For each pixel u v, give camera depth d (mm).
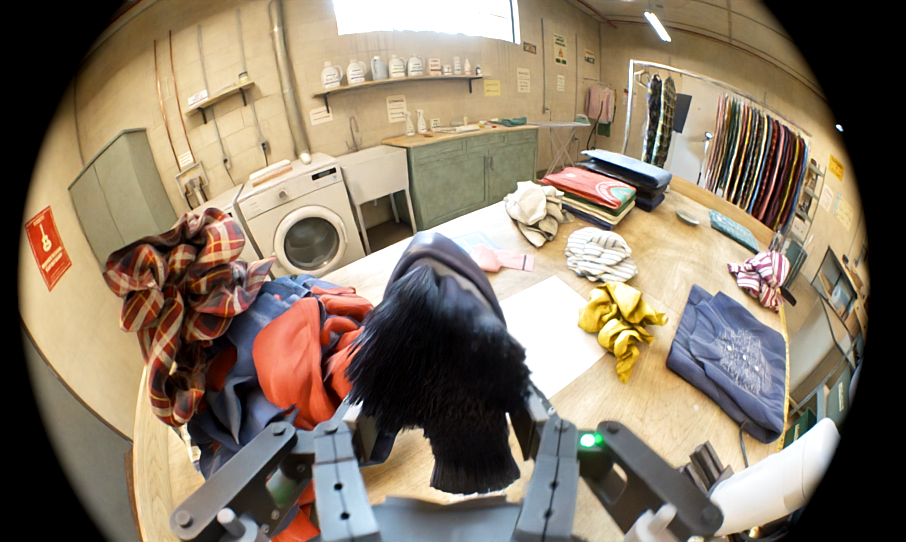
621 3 1558
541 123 2769
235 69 1097
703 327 356
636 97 3113
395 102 2104
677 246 598
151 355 139
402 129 2313
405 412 86
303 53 1363
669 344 364
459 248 115
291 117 1573
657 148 1144
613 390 328
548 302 488
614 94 3175
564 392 343
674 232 661
